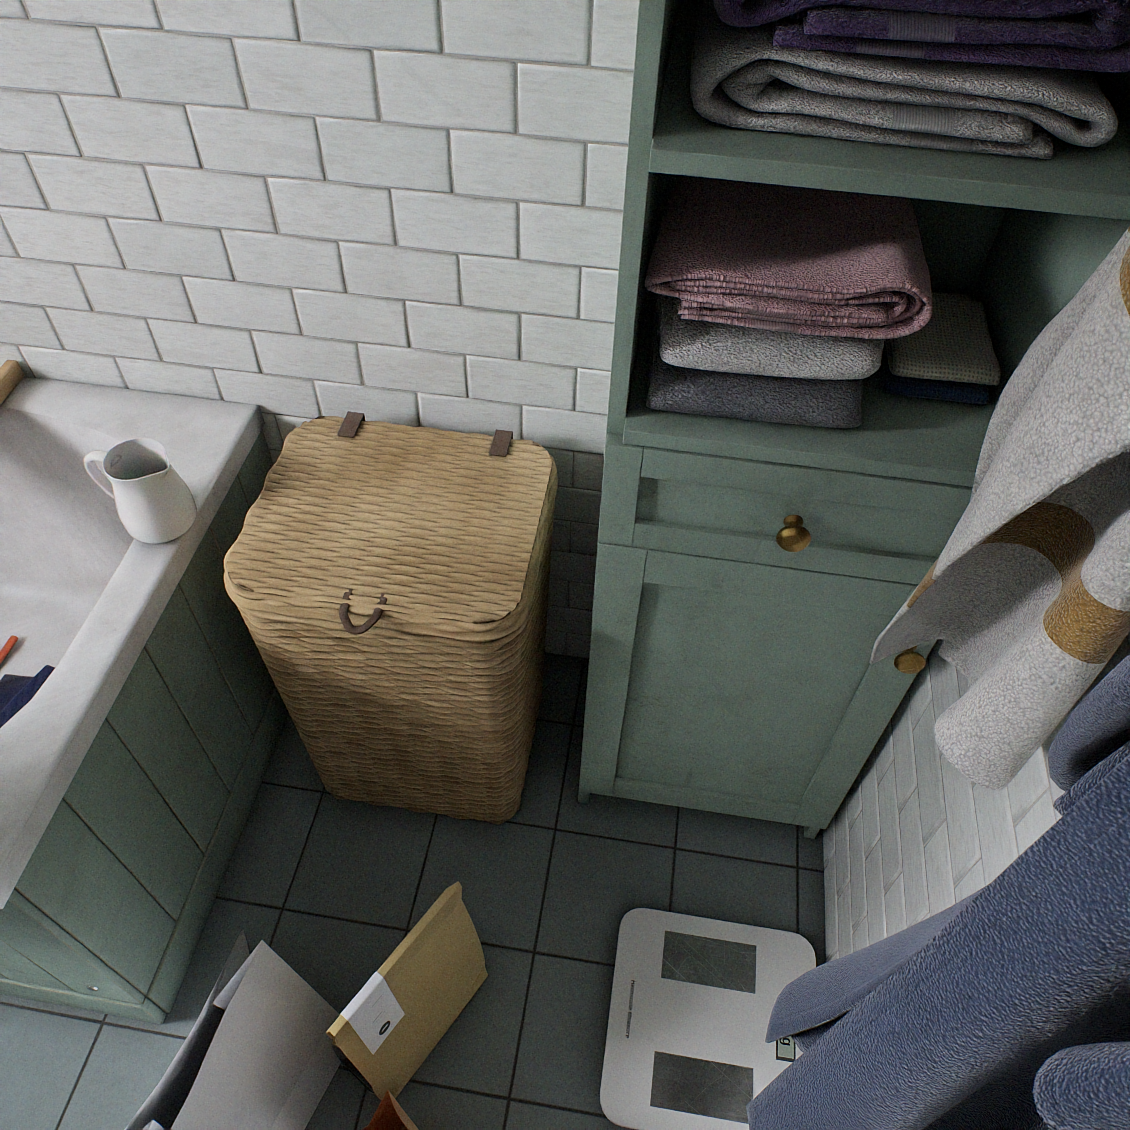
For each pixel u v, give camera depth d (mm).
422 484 1210
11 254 1223
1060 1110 401
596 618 1119
